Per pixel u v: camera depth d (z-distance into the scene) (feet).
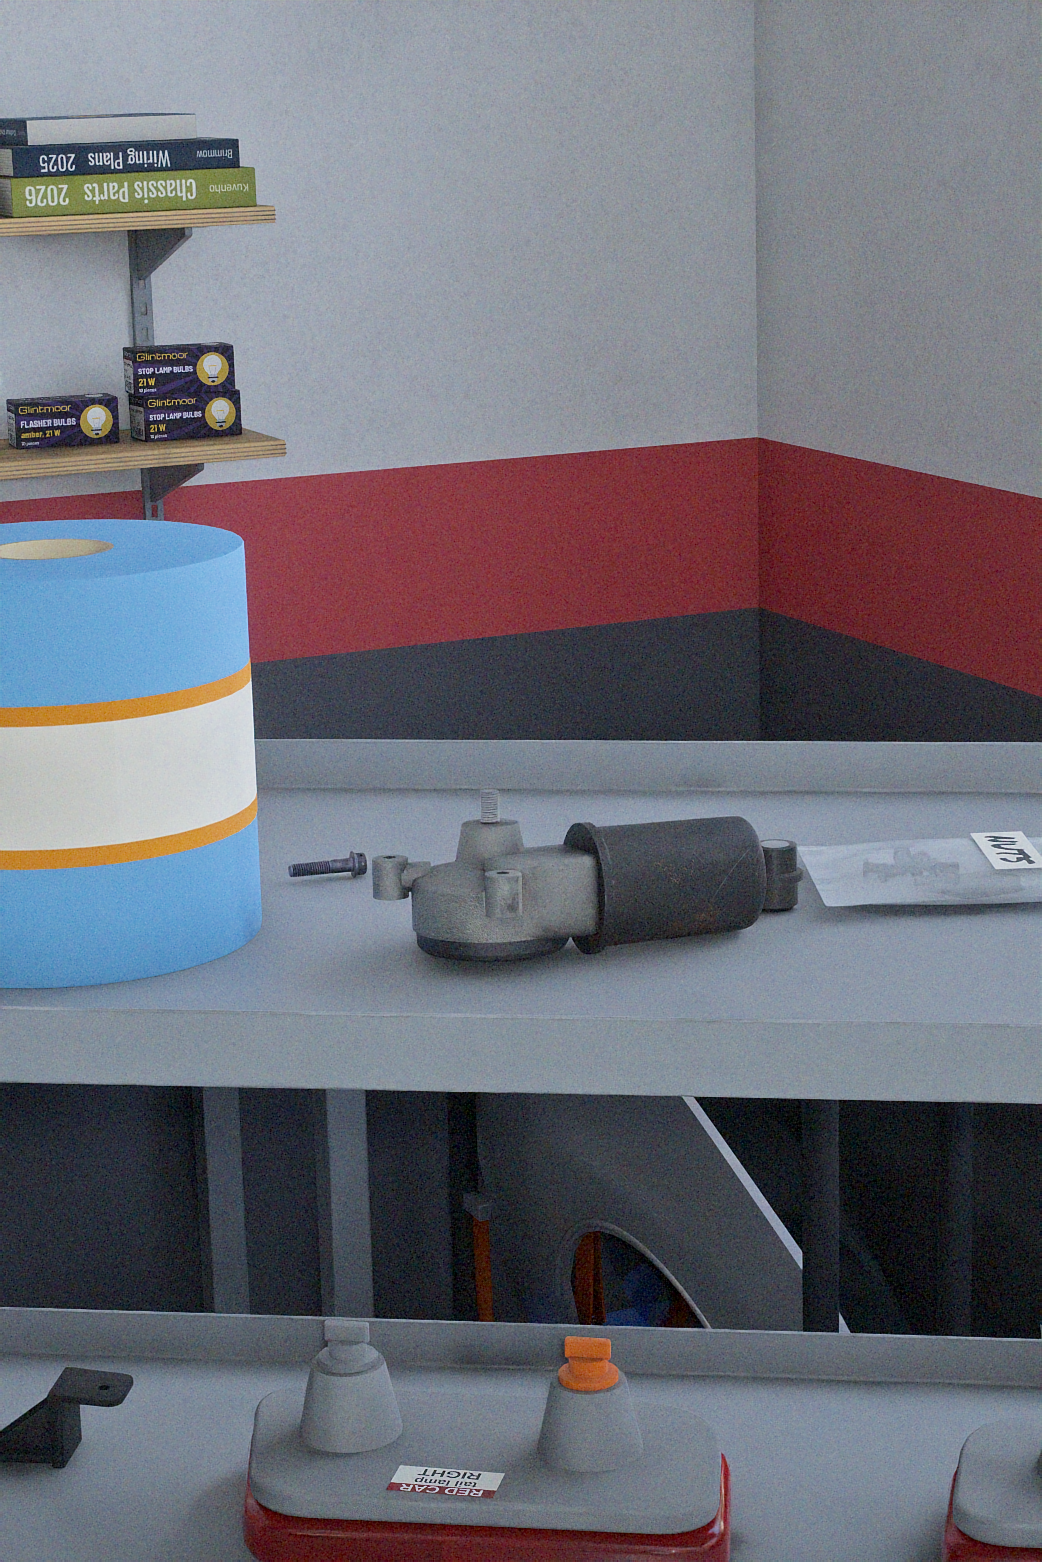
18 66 12.257
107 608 4.768
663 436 13.779
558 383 13.513
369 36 12.831
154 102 12.514
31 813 4.815
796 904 5.207
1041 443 11.877
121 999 4.816
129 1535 5.726
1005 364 12.041
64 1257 13.398
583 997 4.763
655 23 13.351
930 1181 10.644
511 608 13.643
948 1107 9.396
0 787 4.809
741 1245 9.959
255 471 13.018
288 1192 13.782
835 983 4.798
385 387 13.182
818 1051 4.313
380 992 4.816
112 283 12.596
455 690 13.613
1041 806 5.857
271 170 12.776
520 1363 6.401
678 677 14.063
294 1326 6.452
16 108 12.288
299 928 5.179
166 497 12.879
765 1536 5.656
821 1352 6.304
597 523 13.732
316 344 13.013
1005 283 11.972
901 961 4.903
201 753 4.923
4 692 4.772
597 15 13.232
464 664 13.605
